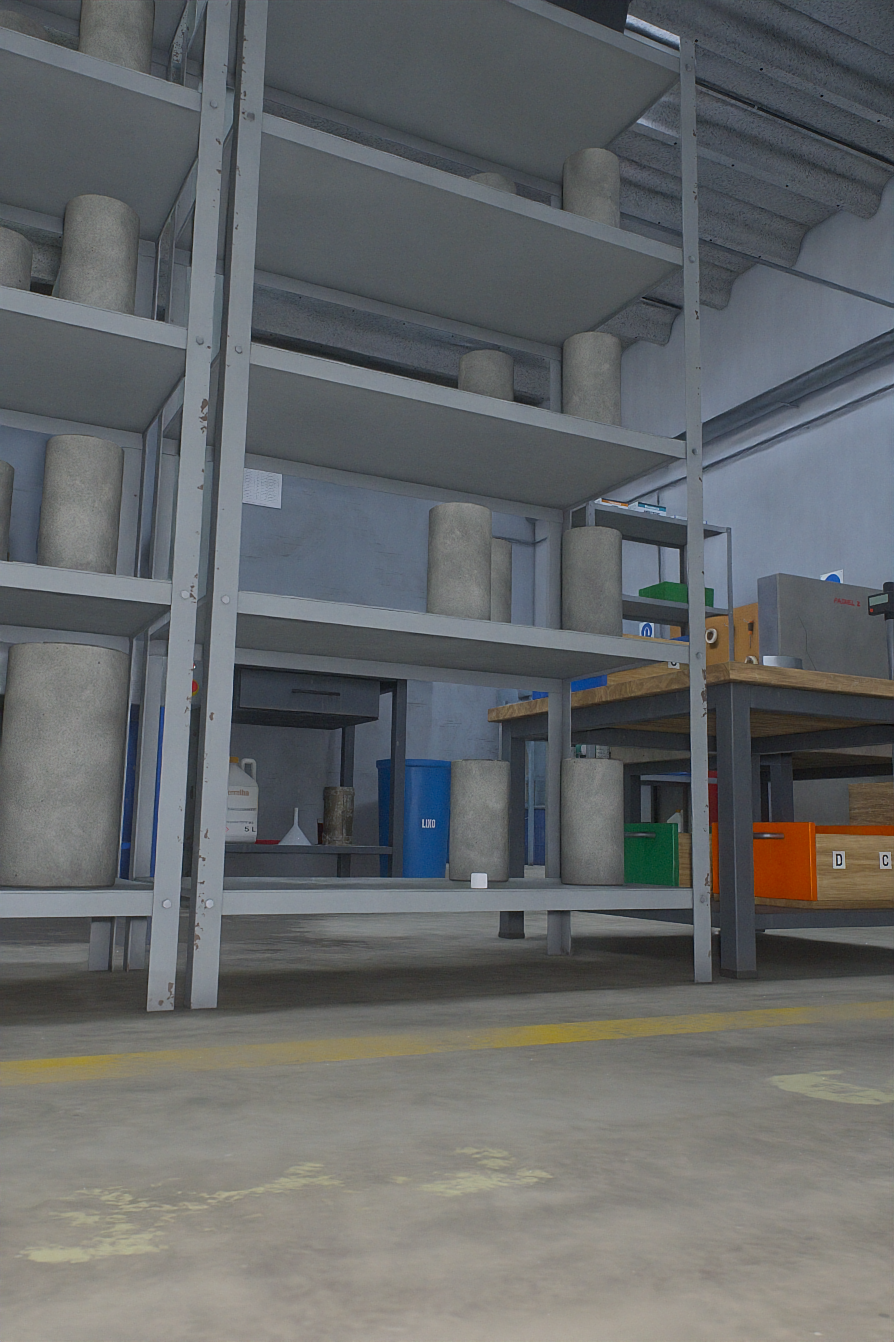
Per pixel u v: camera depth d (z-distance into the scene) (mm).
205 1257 540
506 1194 645
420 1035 1151
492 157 2186
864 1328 475
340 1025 1216
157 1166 686
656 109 6592
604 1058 1059
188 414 1406
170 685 1350
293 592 4282
